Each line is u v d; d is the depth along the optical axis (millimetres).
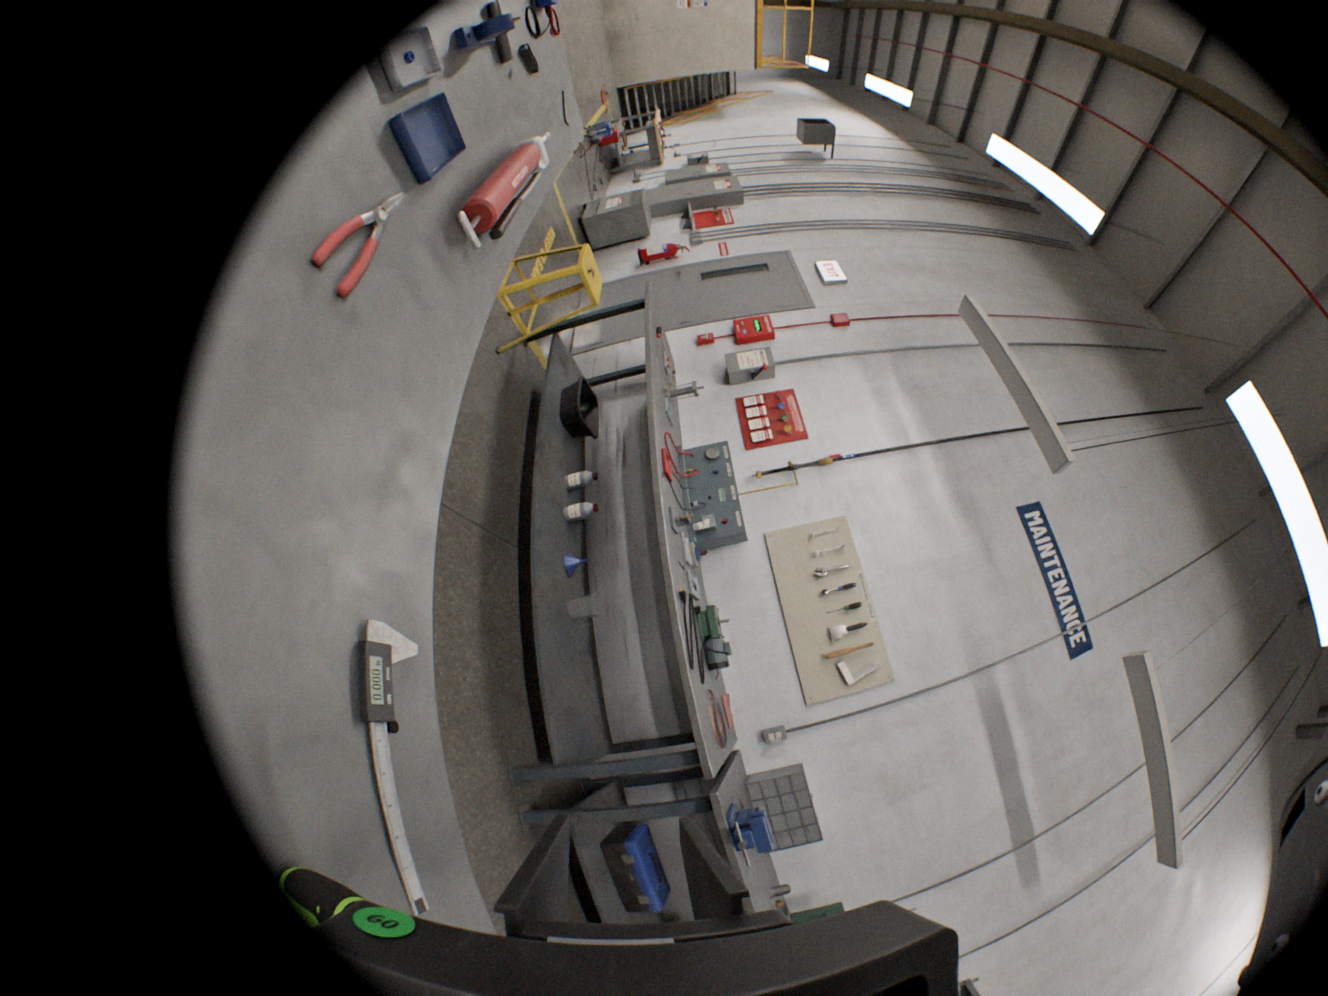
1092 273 3898
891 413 2637
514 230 452
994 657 2074
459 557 1205
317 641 129
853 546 2254
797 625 2074
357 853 90
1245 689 1982
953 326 3054
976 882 1569
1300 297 1633
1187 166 2166
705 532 2027
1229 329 2734
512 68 289
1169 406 3051
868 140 5133
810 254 3326
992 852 1641
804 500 2357
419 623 242
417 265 242
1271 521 2680
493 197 309
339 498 170
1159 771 1144
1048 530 2390
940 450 2554
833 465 2456
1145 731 1259
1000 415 2717
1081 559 2332
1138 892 1425
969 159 5266
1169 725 1905
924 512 2378
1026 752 1869
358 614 174
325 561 150
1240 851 1394
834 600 2135
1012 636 2123
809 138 4140
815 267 3240
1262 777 1650
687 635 1370
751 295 3016
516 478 1762
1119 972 1130
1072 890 1499
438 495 300
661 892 1217
